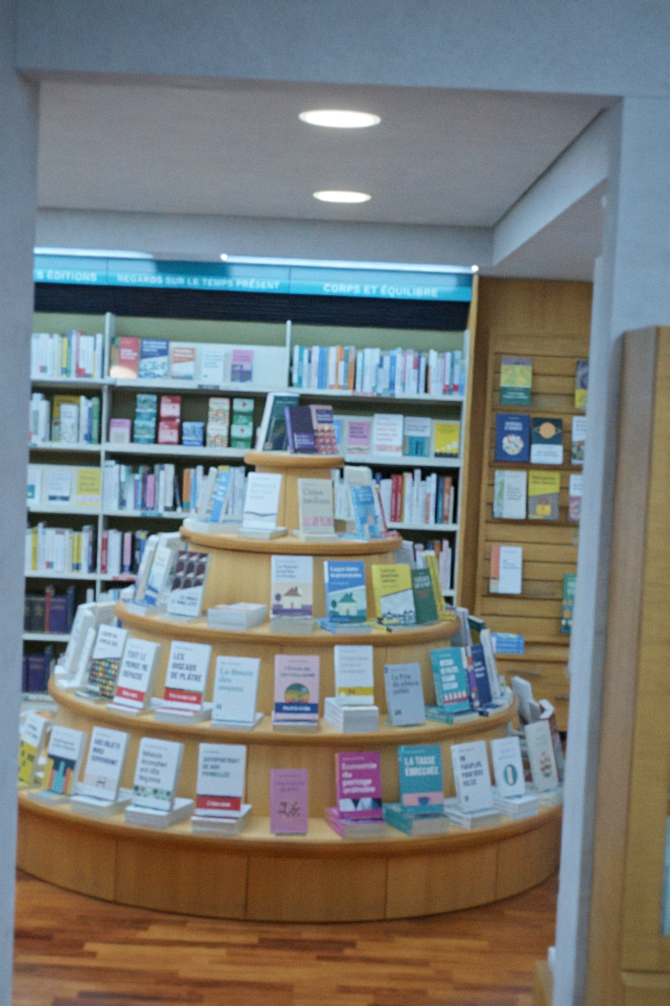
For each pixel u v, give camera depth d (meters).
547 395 8.412
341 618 5.807
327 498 6.046
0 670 3.271
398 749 5.461
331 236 7.665
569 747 3.518
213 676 5.796
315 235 7.666
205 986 4.756
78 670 6.113
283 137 5.116
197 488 8.350
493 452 8.435
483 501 8.442
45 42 3.134
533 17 3.125
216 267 8.189
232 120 4.825
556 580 8.484
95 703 5.802
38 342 8.302
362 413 8.536
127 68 3.137
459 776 5.526
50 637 8.392
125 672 5.767
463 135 4.908
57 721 6.172
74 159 5.882
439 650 5.833
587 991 3.228
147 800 5.410
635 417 2.989
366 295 8.195
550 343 8.392
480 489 8.469
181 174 6.177
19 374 3.324
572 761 3.465
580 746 3.298
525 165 5.498
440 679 5.790
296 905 5.340
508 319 8.404
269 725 5.610
